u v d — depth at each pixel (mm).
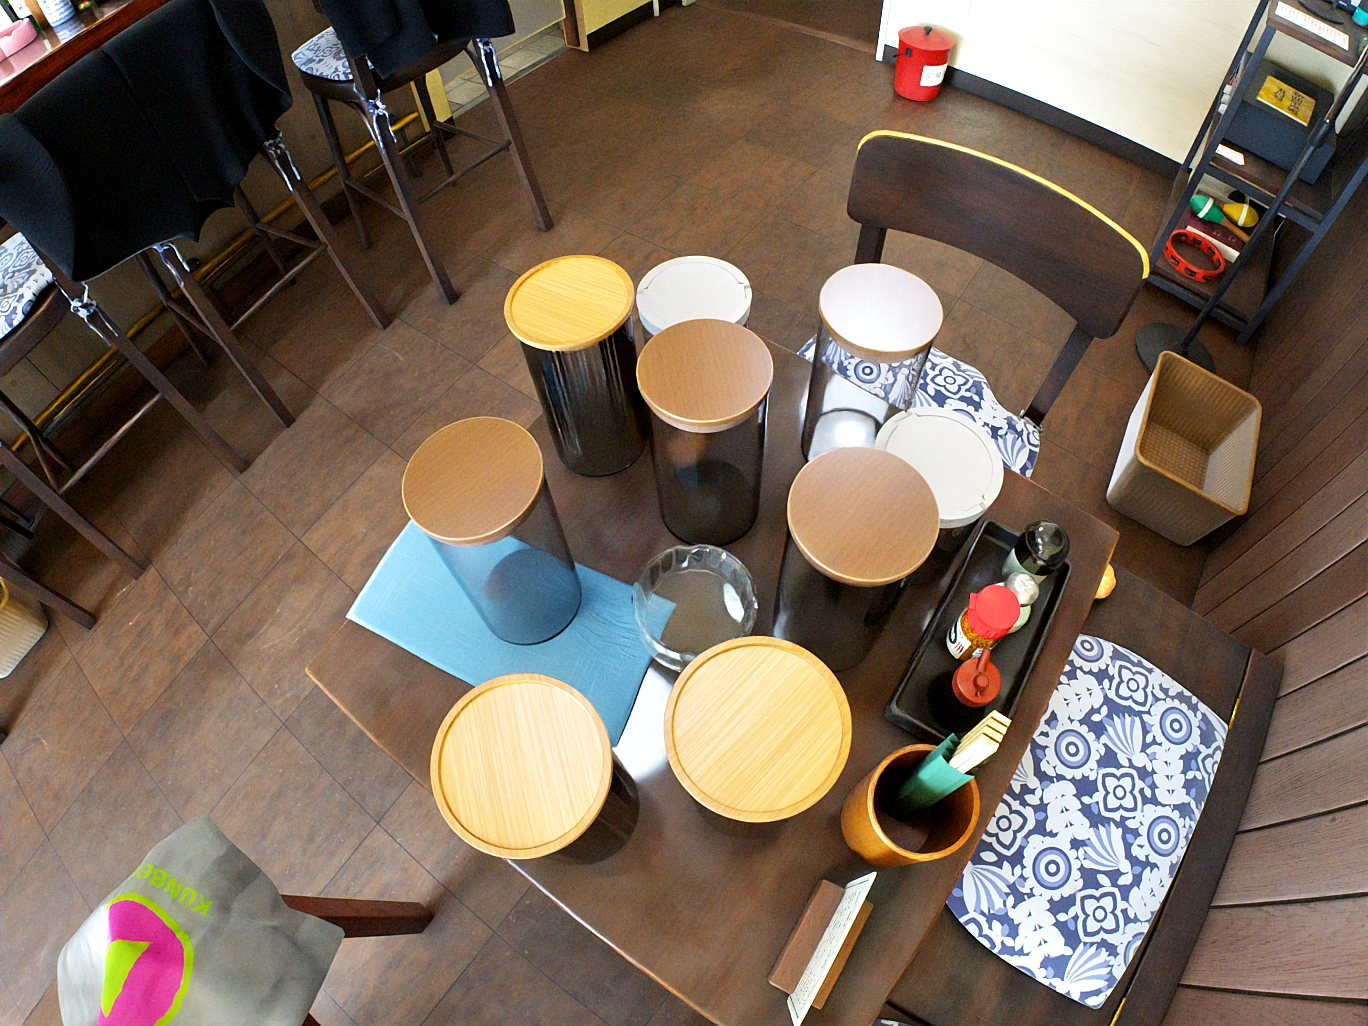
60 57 1015
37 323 1051
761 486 723
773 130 2235
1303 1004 478
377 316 1778
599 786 394
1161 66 1880
